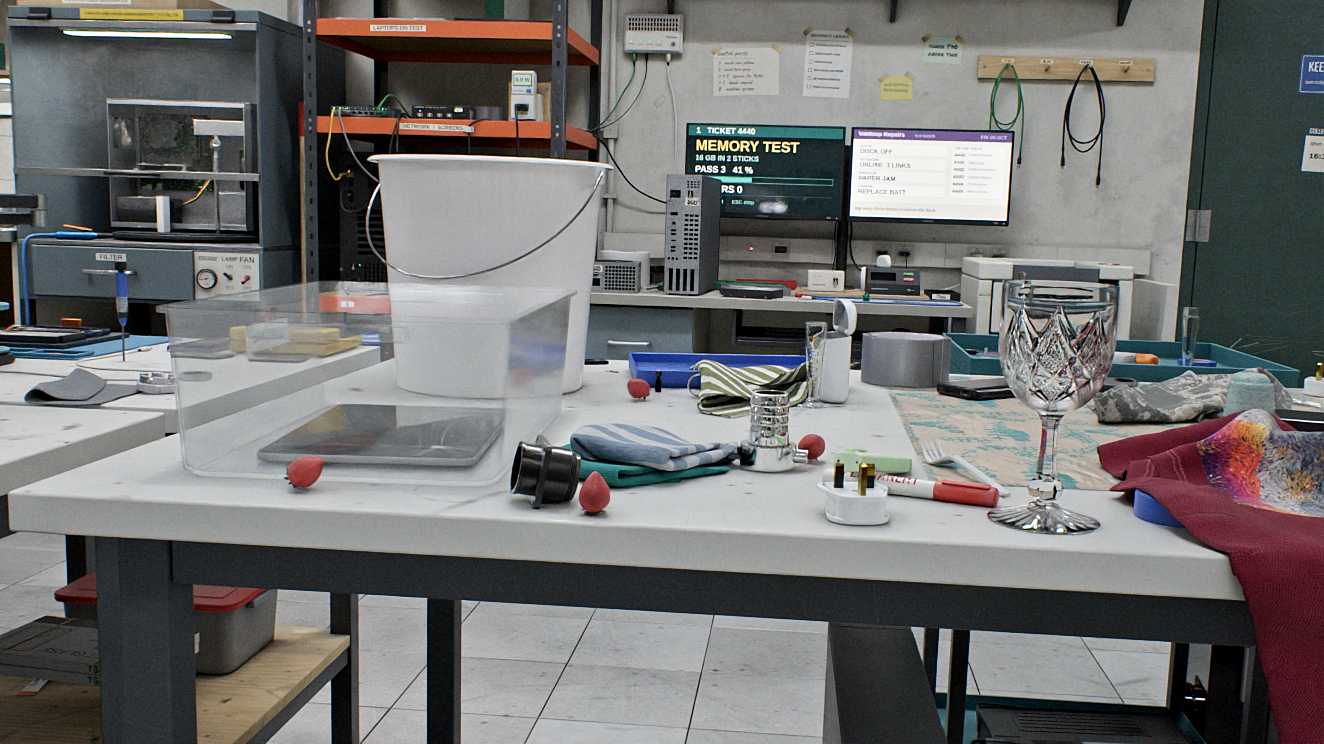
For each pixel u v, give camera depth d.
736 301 3.319
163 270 3.478
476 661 2.702
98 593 1.276
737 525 0.829
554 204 1.320
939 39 3.850
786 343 3.352
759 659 2.768
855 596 0.871
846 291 3.603
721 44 3.912
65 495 0.856
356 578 0.903
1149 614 0.854
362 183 3.595
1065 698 2.597
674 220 3.346
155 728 0.929
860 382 1.567
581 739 2.321
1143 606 0.854
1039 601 0.860
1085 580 0.800
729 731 2.378
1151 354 1.929
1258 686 1.790
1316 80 3.766
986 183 3.718
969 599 0.864
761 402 1.000
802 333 3.423
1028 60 3.820
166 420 1.333
